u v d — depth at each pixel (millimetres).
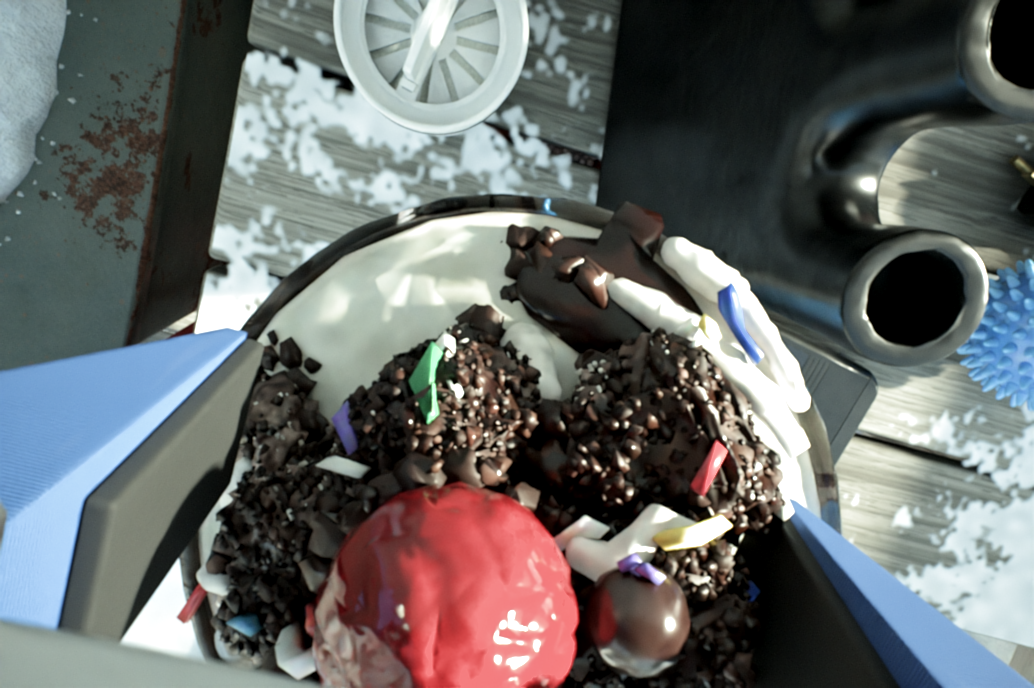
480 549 57
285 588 77
